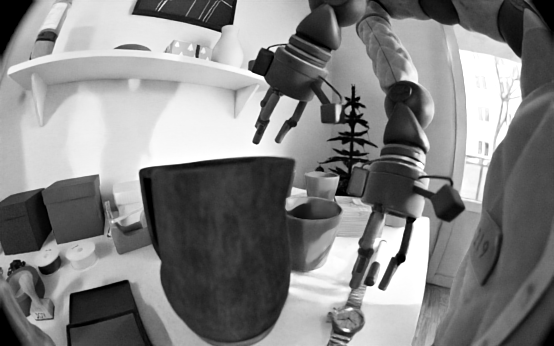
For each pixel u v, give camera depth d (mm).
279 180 127
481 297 62
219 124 691
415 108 189
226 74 516
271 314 134
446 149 833
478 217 782
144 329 123
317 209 335
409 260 280
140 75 400
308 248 253
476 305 62
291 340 152
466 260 129
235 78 560
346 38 1106
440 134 844
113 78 355
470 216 826
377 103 1082
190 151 623
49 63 111
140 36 372
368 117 1144
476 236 100
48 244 173
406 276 239
